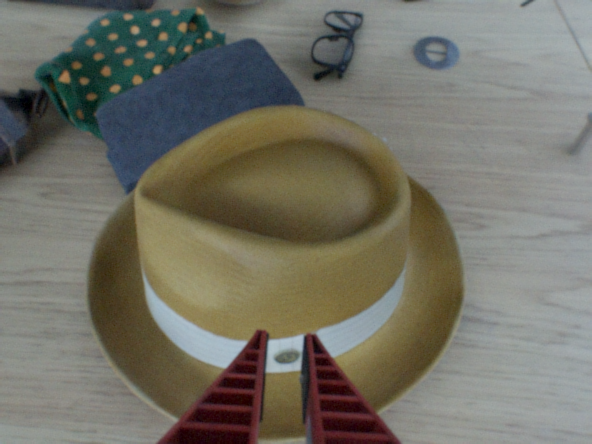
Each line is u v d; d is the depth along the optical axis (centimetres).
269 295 26.2
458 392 31.6
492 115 49.4
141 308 35.1
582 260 38.3
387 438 12.4
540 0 64.5
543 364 32.9
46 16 60.6
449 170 44.4
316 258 25.1
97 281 34.8
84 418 30.4
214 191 29.4
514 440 29.8
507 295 36.2
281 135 32.7
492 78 53.4
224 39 55.0
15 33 58.0
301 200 28.2
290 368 31.6
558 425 30.4
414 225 39.6
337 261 25.6
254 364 15.7
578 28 60.2
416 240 38.9
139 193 28.2
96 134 44.6
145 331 34.0
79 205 41.3
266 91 43.9
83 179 43.2
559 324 34.8
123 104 42.4
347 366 32.4
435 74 53.7
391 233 27.3
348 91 51.6
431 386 31.9
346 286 27.3
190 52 51.7
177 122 42.0
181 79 43.9
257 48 48.3
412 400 31.3
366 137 31.8
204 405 13.2
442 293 35.2
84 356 32.9
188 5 62.7
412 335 33.7
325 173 29.1
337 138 32.7
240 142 31.6
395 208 27.9
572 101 51.0
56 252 38.2
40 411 30.6
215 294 27.1
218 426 12.3
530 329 34.5
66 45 56.6
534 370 32.6
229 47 48.5
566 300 36.0
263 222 28.1
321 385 14.9
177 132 41.5
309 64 54.7
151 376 31.5
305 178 28.8
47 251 38.3
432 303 35.1
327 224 27.9
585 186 43.3
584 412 30.9
